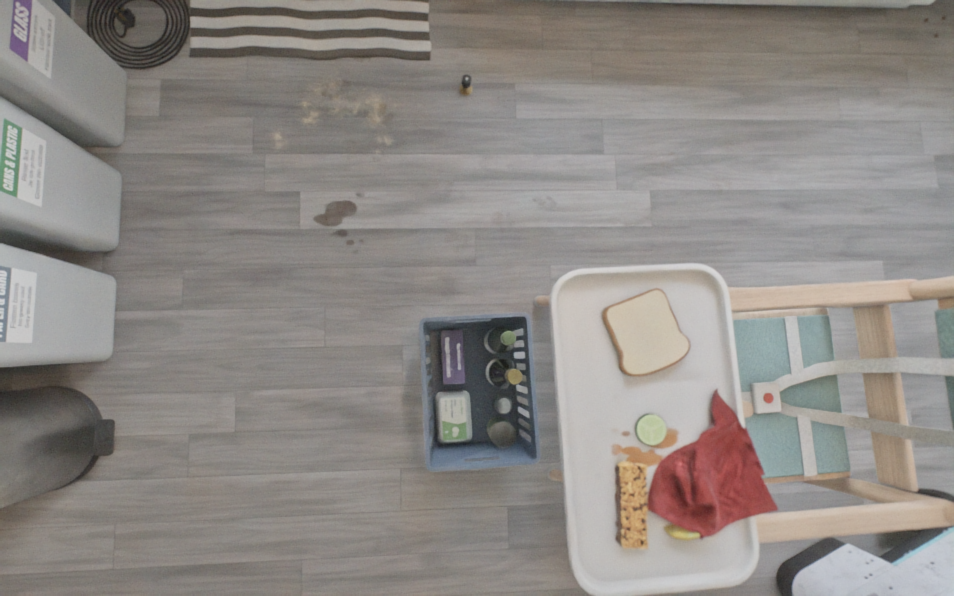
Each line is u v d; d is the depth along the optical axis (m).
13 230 1.077
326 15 1.448
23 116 1.028
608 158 1.460
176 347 1.322
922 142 1.533
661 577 0.616
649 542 0.620
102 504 1.267
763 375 0.827
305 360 1.339
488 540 1.318
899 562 1.141
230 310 1.341
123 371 1.306
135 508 1.271
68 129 1.250
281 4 1.442
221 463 1.296
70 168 1.161
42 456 1.087
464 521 1.319
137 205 1.357
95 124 1.257
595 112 1.474
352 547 1.294
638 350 0.634
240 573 1.269
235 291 1.348
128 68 1.398
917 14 1.582
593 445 0.629
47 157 1.091
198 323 1.332
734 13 1.541
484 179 1.429
